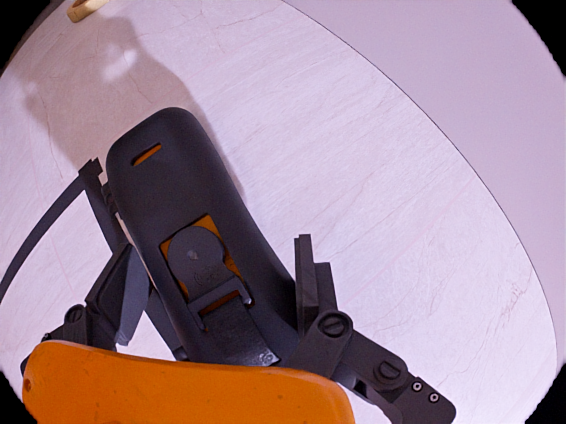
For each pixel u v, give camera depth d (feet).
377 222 0.495
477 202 0.492
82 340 0.238
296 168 0.522
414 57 0.444
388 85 0.554
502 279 0.457
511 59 0.250
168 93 0.575
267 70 0.573
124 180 0.410
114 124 0.568
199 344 0.352
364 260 0.483
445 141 0.522
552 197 0.320
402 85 0.536
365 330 0.458
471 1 0.230
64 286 0.496
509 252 0.467
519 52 0.222
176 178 0.408
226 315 0.349
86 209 0.529
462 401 0.408
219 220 0.398
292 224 0.501
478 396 0.406
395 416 0.196
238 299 0.356
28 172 0.566
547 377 0.370
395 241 0.487
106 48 0.638
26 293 0.495
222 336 0.341
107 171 0.431
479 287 0.458
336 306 0.292
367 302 0.468
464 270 0.467
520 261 0.460
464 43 0.316
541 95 0.234
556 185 0.297
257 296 0.364
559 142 0.246
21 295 0.495
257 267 0.381
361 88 0.554
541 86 0.222
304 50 0.582
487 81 0.330
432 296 0.462
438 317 0.453
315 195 0.510
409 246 0.483
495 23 0.224
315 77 0.563
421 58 0.430
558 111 0.213
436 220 0.490
